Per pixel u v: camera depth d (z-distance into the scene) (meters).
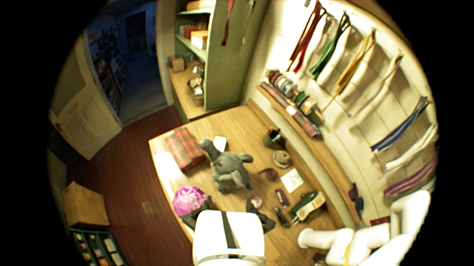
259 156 0.717
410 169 0.125
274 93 0.546
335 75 0.337
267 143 0.715
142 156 1.358
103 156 1.115
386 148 0.197
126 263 0.476
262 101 0.796
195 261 0.095
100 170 0.997
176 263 0.807
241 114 0.856
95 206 0.582
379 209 0.272
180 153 0.550
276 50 0.496
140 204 1.051
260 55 0.616
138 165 1.281
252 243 0.120
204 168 0.612
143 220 0.965
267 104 0.770
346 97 0.340
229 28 0.426
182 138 0.563
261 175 0.659
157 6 0.465
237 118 0.829
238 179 0.421
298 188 0.661
